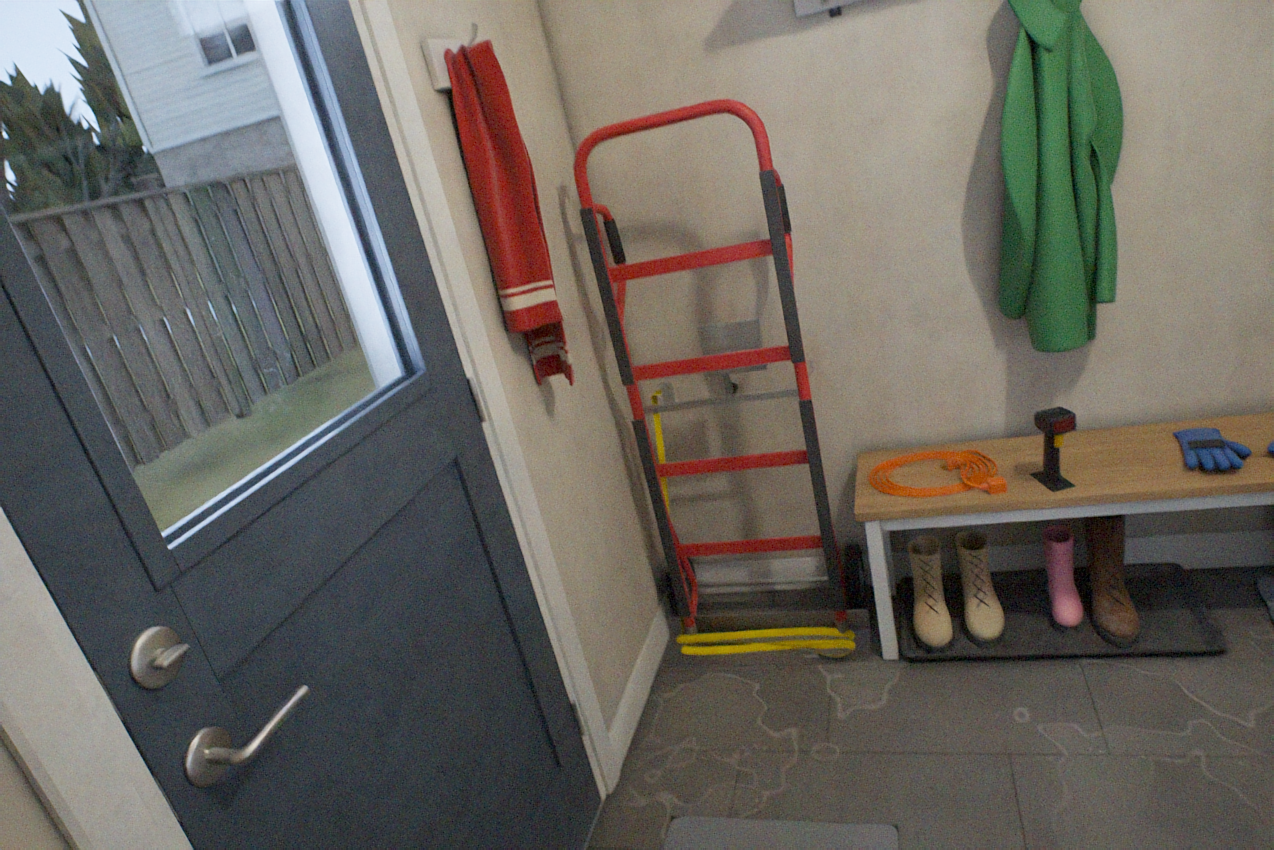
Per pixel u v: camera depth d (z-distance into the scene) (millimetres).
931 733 1933
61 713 778
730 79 2077
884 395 2301
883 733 1968
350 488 1232
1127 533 2277
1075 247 1888
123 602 866
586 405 2136
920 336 2211
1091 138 1839
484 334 1635
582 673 1899
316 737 1123
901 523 2046
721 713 2163
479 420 1615
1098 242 1886
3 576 745
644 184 2240
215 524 983
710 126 2135
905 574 2495
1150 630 2072
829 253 2186
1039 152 1848
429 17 1593
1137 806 1632
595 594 2058
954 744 1886
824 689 2157
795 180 2134
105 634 844
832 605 2302
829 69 2009
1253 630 1995
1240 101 1818
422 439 1424
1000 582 2391
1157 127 1879
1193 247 1956
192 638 942
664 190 2232
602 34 2112
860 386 2309
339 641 1188
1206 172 1889
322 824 1115
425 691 1370
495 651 1597
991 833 1652
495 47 1855
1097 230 1897
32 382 801
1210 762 1686
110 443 866
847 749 1948
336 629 1185
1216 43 1788
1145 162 1912
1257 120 1824
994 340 2164
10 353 784
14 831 742
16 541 771
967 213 2058
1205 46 1795
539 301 1733
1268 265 1931
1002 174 2002
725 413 2449
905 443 2341
